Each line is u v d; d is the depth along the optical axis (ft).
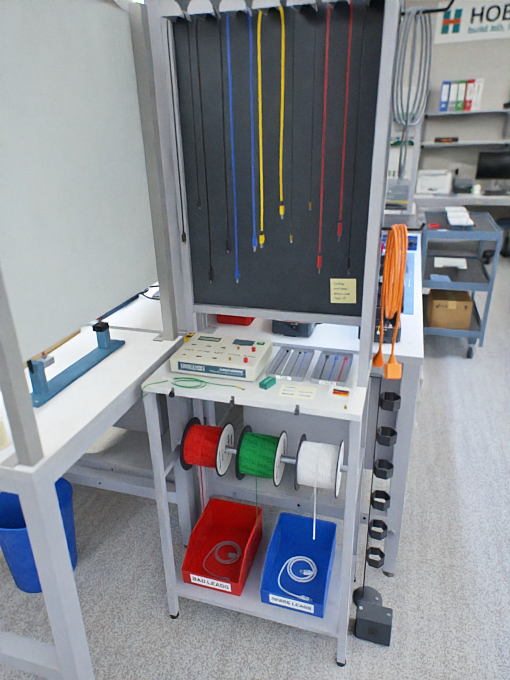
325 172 4.255
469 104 17.759
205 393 4.202
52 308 3.530
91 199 3.844
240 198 4.559
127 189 4.316
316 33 3.885
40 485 3.395
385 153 3.499
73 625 3.955
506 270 17.928
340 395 4.057
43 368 4.100
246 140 4.345
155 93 4.400
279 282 4.765
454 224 10.227
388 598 5.703
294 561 5.634
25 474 3.303
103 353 4.897
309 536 5.789
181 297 5.355
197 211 4.730
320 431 5.663
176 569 6.119
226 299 5.003
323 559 5.670
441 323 11.148
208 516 5.989
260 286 4.839
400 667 5.005
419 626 5.394
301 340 5.192
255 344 4.719
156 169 4.551
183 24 4.140
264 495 6.015
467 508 6.989
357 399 4.056
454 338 12.432
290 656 5.115
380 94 3.361
